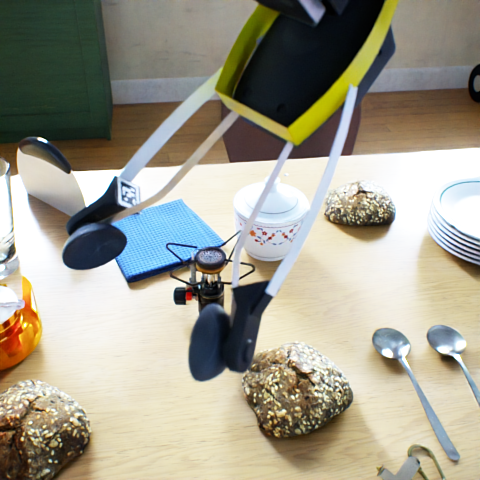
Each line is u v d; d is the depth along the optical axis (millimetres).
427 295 754
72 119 2528
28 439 536
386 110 2932
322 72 300
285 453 567
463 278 782
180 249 813
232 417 600
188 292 694
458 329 705
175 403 613
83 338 687
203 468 553
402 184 978
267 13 328
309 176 996
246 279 776
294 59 304
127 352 670
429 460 562
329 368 606
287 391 586
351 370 652
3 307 648
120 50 2814
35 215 892
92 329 698
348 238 853
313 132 310
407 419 600
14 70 2374
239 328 279
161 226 857
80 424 565
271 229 754
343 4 265
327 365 610
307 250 828
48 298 742
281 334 695
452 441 580
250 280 774
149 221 867
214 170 1009
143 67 2880
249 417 600
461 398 622
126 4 2690
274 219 755
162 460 559
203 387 630
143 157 350
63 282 767
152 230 849
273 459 561
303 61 302
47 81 2420
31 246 829
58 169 847
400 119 2848
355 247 835
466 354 673
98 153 2535
